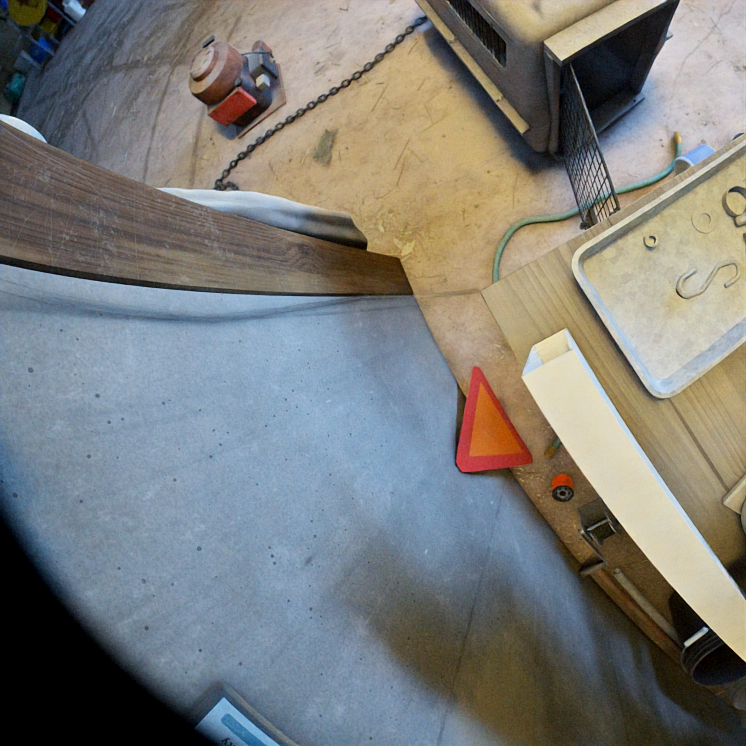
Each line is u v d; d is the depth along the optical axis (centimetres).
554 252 36.9
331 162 117.2
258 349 34.9
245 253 41.1
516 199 118.2
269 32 133.1
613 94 131.2
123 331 15.7
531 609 44.5
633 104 125.6
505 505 73.2
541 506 89.1
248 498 19.3
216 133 116.5
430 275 109.1
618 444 20.8
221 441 21.0
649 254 37.1
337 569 22.0
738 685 38.4
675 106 132.2
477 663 22.9
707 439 31.9
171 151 111.8
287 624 10.8
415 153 120.4
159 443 13.6
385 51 129.1
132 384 14.1
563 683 27.9
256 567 13.7
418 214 114.4
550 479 92.4
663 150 126.7
